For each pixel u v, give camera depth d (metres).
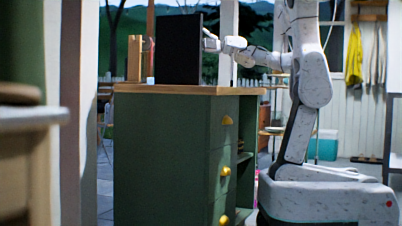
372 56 4.847
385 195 1.841
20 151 0.526
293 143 1.997
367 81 4.909
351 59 4.885
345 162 4.827
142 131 1.836
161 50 1.878
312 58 1.917
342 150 5.159
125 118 1.863
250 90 2.145
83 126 1.758
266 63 2.201
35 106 0.584
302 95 1.928
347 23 5.045
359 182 1.965
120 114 1.871
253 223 2.552
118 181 1.898
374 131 5.007
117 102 1.872
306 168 1.971
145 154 1.838
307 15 1.941
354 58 4.892
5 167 0.504
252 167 2.484
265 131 4.057
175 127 1.778
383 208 1.844
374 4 4.811
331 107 5.174
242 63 2.244
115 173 1.901
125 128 1.866
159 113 1.801
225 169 1.890
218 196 1.863
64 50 1.741
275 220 1.880
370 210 1.840
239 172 2.515
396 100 4.892
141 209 1.864
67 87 1.746
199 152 1.746
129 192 1.881
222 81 3.549
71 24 1.720
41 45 0.989
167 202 1.815
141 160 1.847
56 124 0.562
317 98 1.933
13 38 0.921
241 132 2.495
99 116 5.624
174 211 1.806
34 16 0.967
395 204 1.848
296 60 2.078
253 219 2.633
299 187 1.845
